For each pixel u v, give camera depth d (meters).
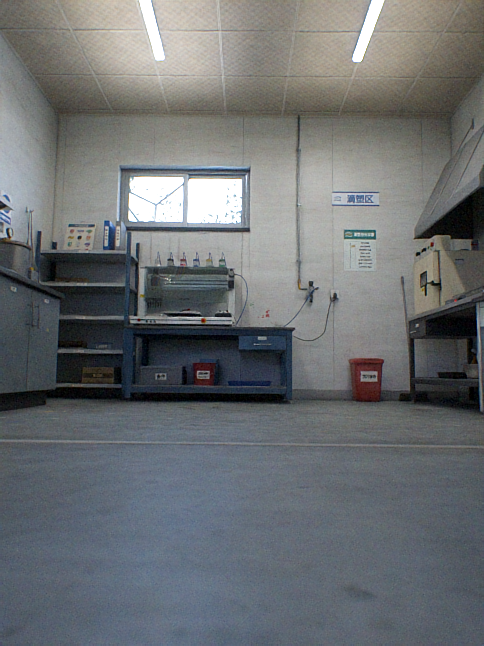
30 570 0.603
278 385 4.812
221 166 5.216
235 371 4.980
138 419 2.596
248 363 4.988
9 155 4.188
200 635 0.458
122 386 4.570
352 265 5.080
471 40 4.038
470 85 4.657
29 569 0.606
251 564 0.630
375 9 3.617
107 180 5.189
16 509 0.870
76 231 5.089
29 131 4.568
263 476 1.176
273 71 4.476
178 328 4.290
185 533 0.749
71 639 0.449
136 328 4.299
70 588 0.554
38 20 3.868
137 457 1.422
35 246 4.723
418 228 4.569
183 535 0.740
